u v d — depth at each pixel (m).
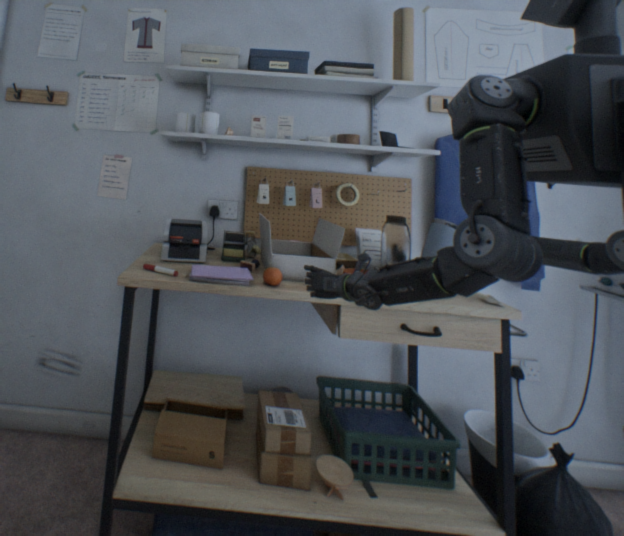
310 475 1.050
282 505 0.993
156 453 1.122
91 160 1.683
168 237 1.294
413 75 1.542
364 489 1.066
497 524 0.985
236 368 1.551
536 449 1.294
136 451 1.145
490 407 1.508
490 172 0.604
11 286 1.618
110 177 1.669
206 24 1.757
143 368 1.560
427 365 1.535
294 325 1.568
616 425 1.488
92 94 1.722
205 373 1.551
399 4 1.747
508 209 0.563
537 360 1.527
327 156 1.660
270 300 1.584
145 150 1.684
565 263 0.862
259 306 1.582
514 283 1.570
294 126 1.682
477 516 1.005
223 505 0.987
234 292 1.039
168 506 0.990
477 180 0.621
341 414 1.296
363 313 1.039
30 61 1.754
